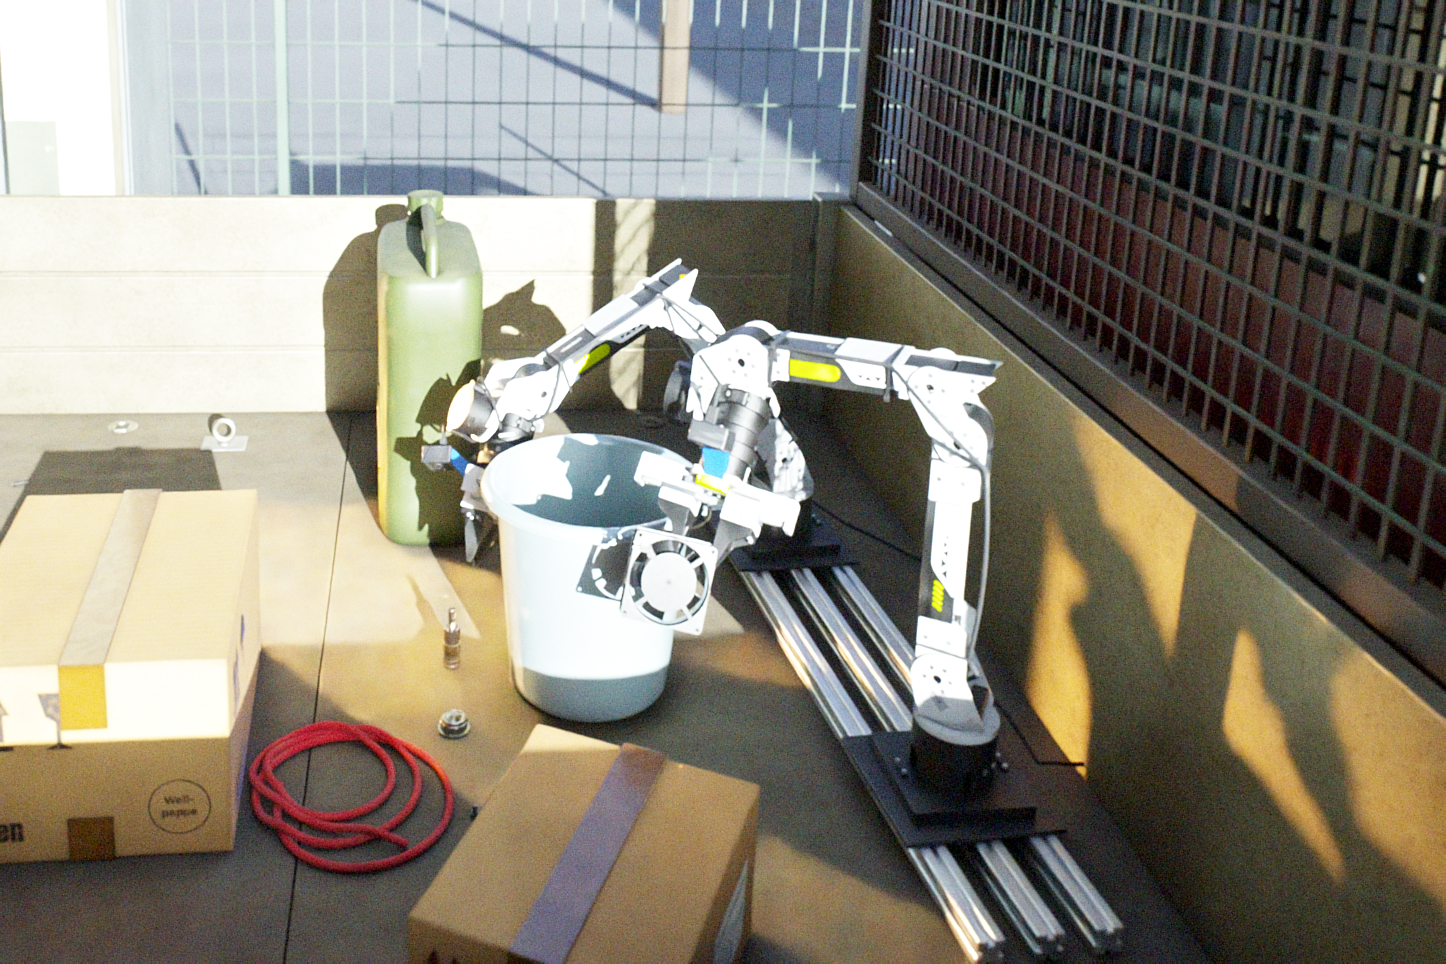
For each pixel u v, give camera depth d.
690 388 1.590
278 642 1.885
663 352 2.691
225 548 1.664
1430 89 1.147
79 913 1.400
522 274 2.635
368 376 2.656
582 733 1.706
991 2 2.216
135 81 3.580
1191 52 1.500
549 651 1.700
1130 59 1.622
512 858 1.252
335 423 2.607
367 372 2.654
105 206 2.541
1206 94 1.471
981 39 2.062
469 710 1.746
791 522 1.526
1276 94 1.351
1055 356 1.781
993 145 2.018
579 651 1.685
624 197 2.626
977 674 1.526
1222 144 1.442
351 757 1.650
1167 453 1.514
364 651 1.869
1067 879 1.435
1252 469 1.382
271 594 2.006
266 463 2.431
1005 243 2.145
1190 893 1.414
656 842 1.277
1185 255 1.505
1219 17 1.451
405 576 2.064
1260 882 1.297
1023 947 1.386
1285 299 1.451
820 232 2.618
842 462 2.490
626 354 2.686
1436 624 1.113
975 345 1.963
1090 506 1.626
